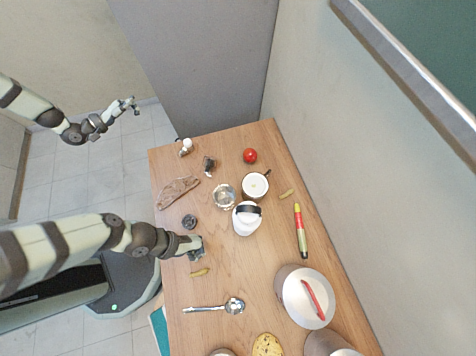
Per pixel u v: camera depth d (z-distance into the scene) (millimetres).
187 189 654
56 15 1068
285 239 596
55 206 1440
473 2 178
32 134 1716
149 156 730
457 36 194
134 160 1576
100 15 1121
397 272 369
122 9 442
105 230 303
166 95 697
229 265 572
